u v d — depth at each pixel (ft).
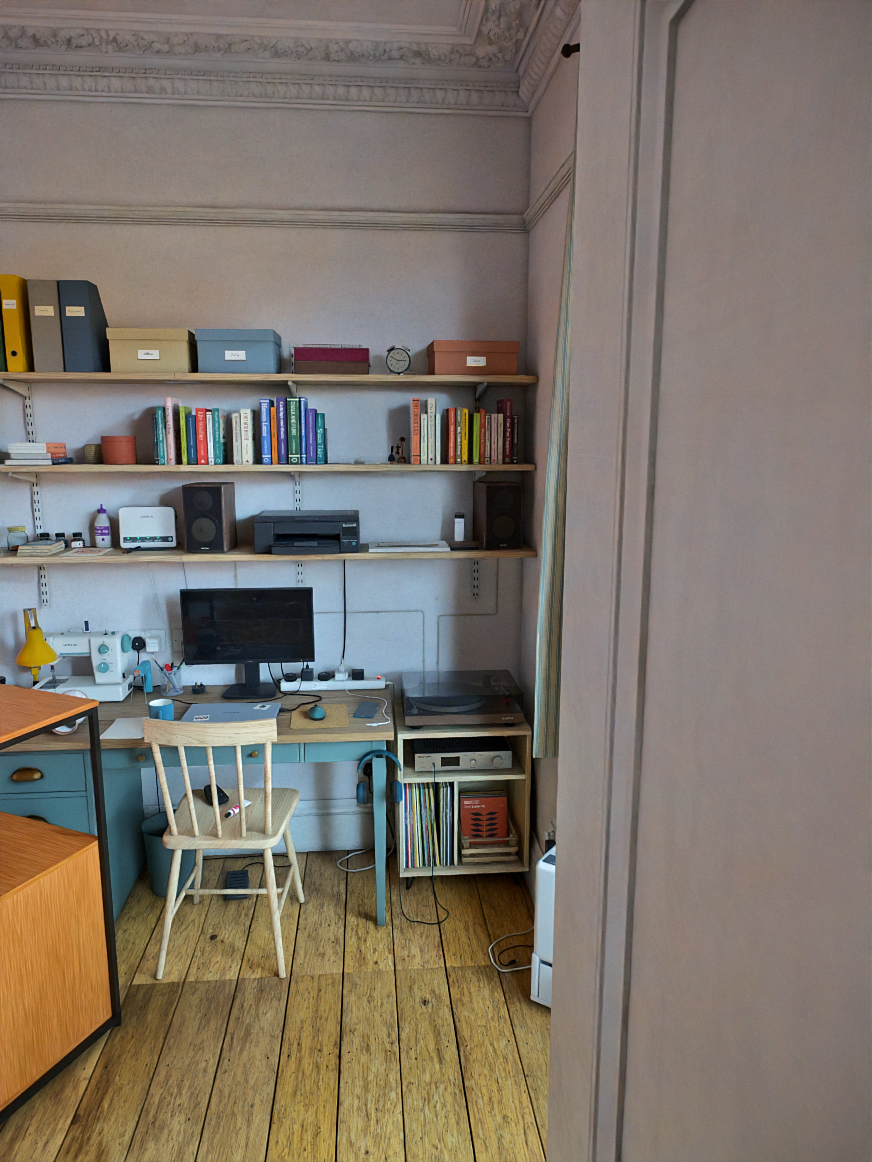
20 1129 6.613
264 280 9.786
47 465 9.174
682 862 1.128
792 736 0.822
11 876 6.823
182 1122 6.682
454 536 10.548
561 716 1.702
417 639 10.753
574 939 1.608
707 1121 1.051
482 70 9.339
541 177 9.196
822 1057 0.772
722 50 0.969
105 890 7.509
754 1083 0.916
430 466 9.544
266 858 8.516
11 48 8.884
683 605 1.114
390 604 10.637
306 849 11.065
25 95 9.167
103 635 9.814
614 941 1.395
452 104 9.543
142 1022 7.827
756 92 0.884
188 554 9.398
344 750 8.937
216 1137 6.538
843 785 0.732
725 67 0.961
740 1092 0.952
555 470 7.709
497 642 10.856
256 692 10.063
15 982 6.712
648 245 1.188
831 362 0.744
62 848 7.290
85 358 9.004
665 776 1.192
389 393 10.151
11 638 10.293
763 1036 0.893
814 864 0.783
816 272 0.767
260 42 8.687
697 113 1.046
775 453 0.851
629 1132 1.389
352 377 9.285
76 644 9.750
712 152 1.001
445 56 9.009
